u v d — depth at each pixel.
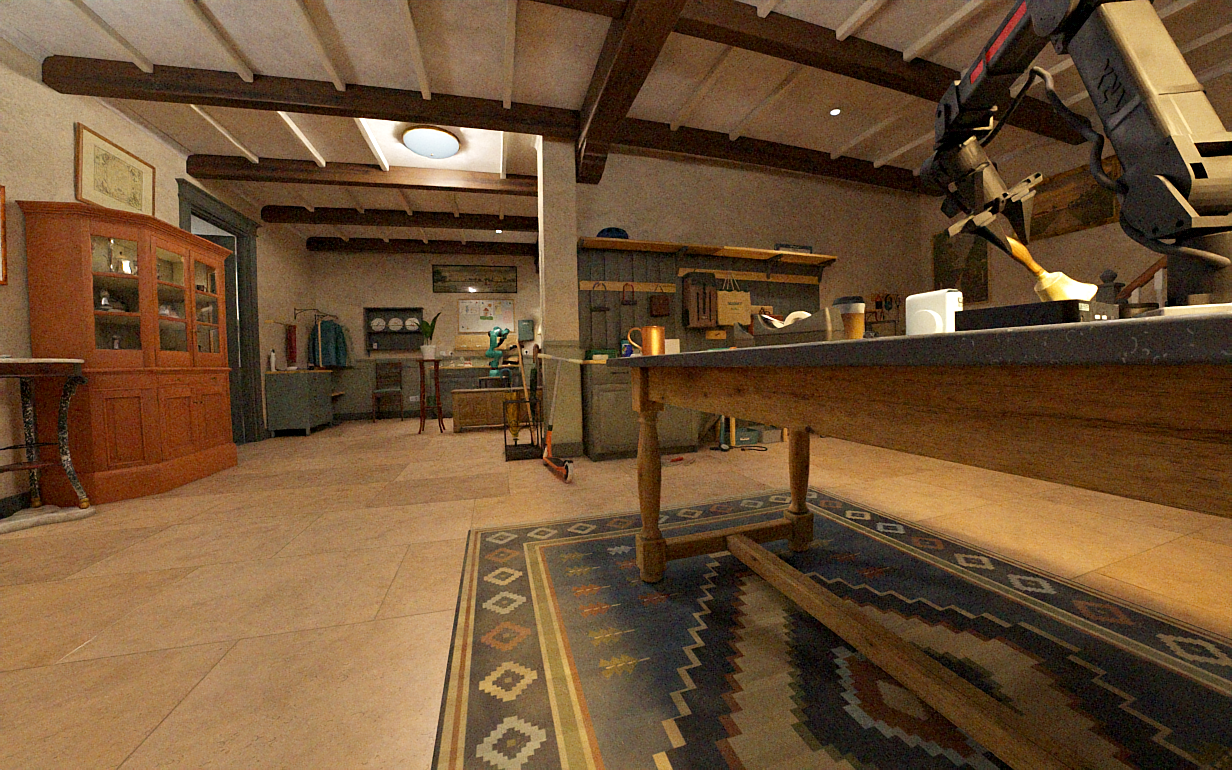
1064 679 0.890
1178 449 0.285
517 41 2.514
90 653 1.041
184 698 0.902
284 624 1.200
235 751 0.772
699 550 1.505
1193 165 0.318
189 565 1.568
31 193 2.240
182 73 2.498
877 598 1.279
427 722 0.859
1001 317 0.518
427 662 1.051
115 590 1.367
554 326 3.527
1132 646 0.974
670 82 2.966
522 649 1.100
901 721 0.818
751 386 0.837
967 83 0.602
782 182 4.296
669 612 1.265
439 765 0.752
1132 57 0.359
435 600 1.353
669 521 2.036
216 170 3.585
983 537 1.678
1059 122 3.164
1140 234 0.354
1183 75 0.343
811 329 0.704
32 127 2.238
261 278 4.771
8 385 2.112
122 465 2.424
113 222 2.380
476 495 2.528
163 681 0.951
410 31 2.310
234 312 4.424
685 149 3.629
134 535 1.863
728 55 2.611
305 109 2.771
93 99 2.618
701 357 0.820
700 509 2.191
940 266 4.694
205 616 1.229
